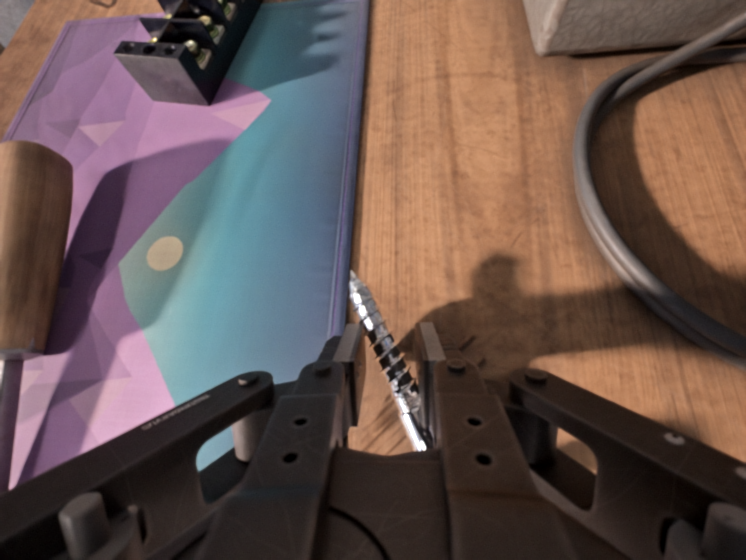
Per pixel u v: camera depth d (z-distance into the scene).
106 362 0.153
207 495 0.074
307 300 0.154
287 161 0.183
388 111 0.191
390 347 0.120
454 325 0.145
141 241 0.175
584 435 0.064
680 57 0.164
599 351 0.135
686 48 0.162
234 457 0.086
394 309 0.150
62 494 0.052
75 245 0.178
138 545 0.054
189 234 0.173
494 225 0.159
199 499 0.069
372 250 0.161
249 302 0.156
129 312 0.161
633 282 0.138
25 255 0.149
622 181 0.160
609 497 0.061
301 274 0.159
